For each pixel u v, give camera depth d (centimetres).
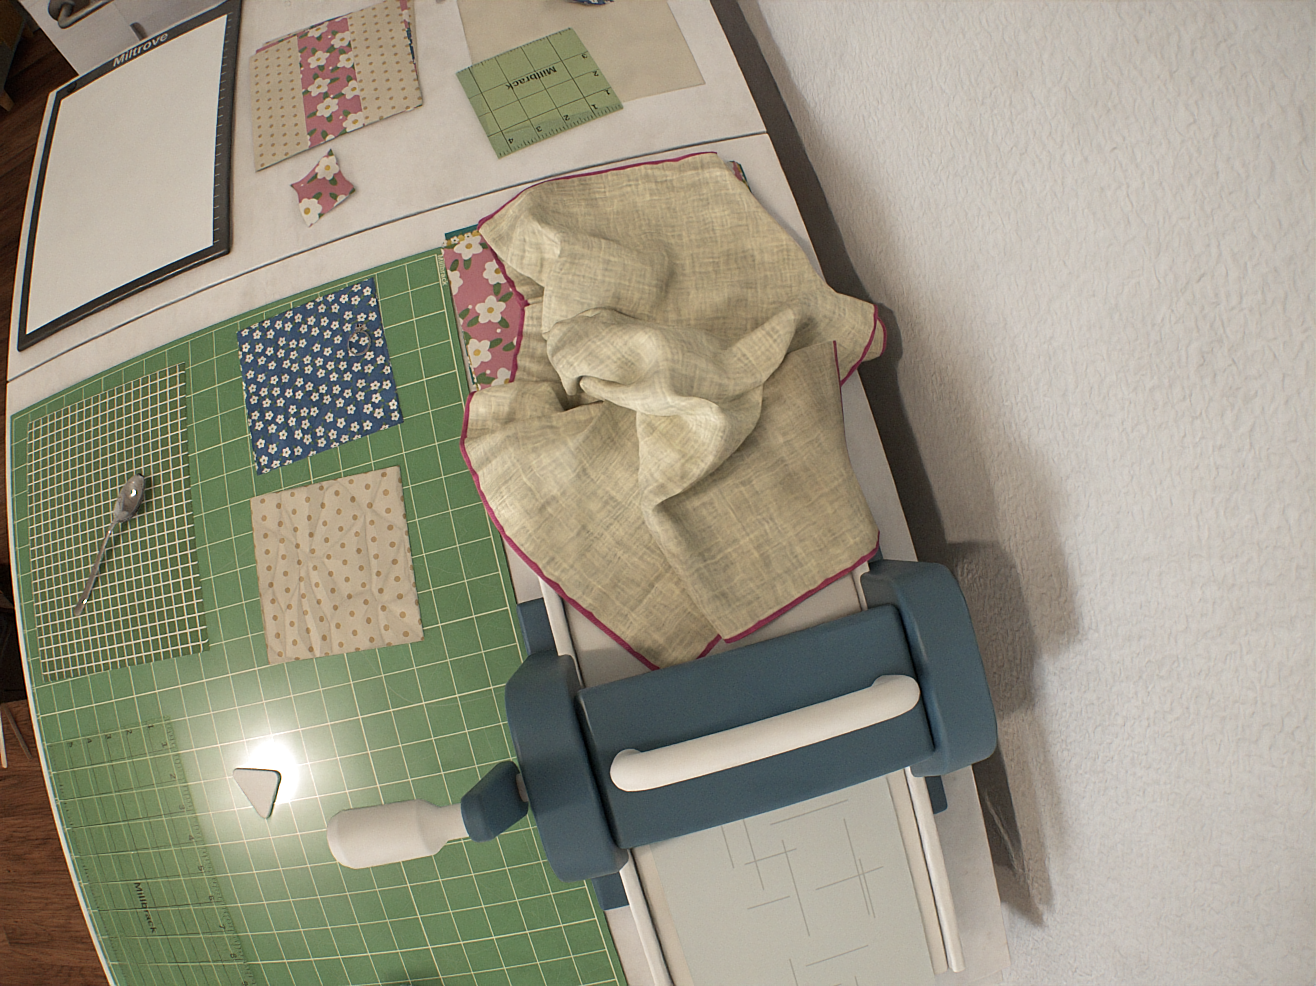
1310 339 22.2
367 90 65.2
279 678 55.7
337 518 58.0
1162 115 26.3
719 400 52.3
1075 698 47.8
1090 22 28.1
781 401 53.5
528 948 52.5
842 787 42.2
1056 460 44.6
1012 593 54.8
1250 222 23.6
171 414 59.2
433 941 52.3
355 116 64.6
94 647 55.4
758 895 47.8
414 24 67.3
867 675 43.2
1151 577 37.0
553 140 64.6
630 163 64.2
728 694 42.9
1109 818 44.9
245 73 66.5
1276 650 27.5
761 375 52.9
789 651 43.4
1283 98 19.3
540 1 67.9
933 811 53.2
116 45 80.2
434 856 53.6
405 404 59.7
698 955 46.9
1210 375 28.9
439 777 54.7
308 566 57.3
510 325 60.8
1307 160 19.4
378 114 64.6
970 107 41.6
